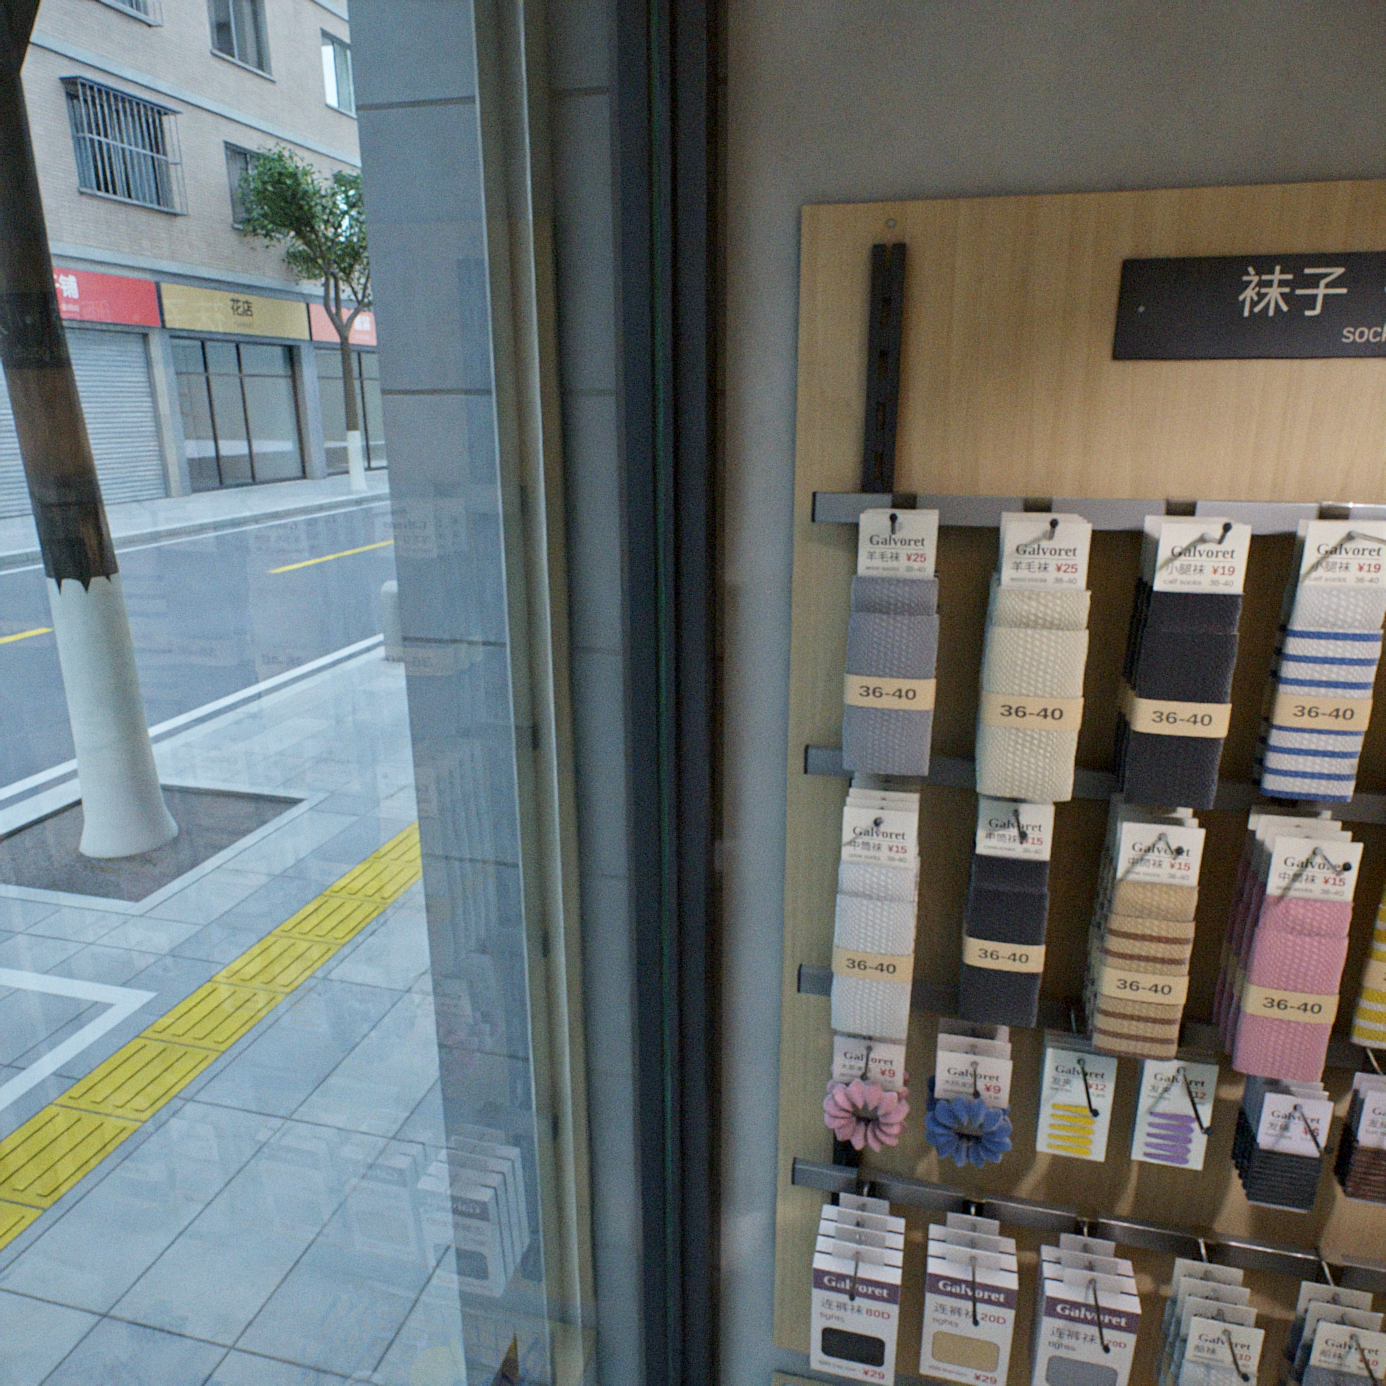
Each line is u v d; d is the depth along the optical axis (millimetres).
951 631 1091
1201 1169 1194
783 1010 1273
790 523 1117
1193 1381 1086
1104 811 1105
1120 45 923
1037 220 964
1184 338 957
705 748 1163
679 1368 1421
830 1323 1193
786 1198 1352
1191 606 871
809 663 1140
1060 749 908
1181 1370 1095
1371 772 1027
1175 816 986
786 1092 1305
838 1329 1193
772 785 1209
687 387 1054
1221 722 892
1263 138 916
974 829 1146
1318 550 892
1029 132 959
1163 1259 1239
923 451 1047
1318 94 898
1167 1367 1153
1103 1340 1055
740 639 1168
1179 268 942
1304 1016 944
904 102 978
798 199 1024
